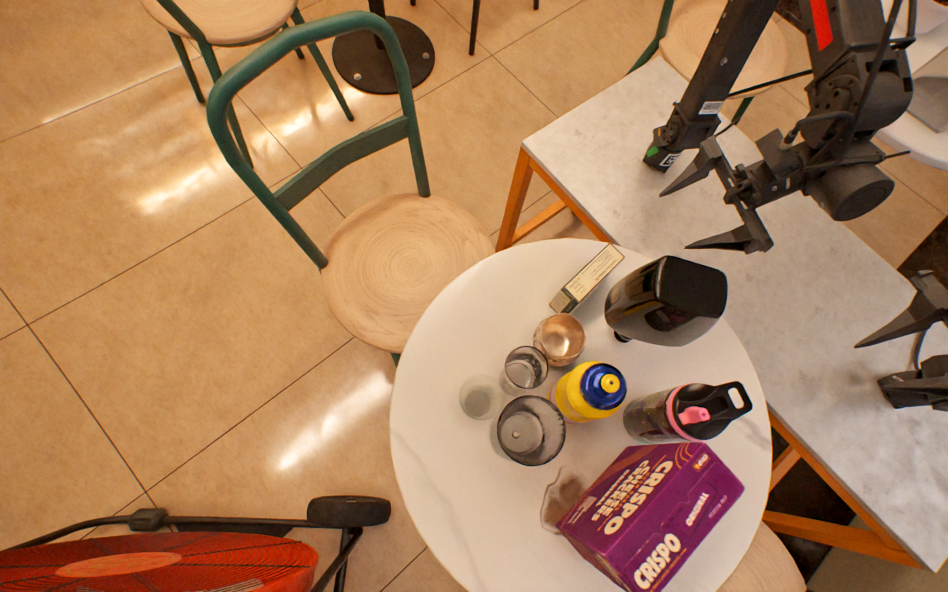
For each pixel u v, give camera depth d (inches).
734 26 25.33
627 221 34.08
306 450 50.81
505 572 23.82
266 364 53.33
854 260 35.03
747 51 26.59
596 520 20.16
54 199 57.12
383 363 54.76
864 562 46.13
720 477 18.25
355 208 60.95
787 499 54.52
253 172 29.00
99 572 29.75
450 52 71.25
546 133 35.92
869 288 34.35
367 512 42.69
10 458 47.94
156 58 65.21
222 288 55.66
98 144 60.08
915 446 30.73
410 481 24.76
